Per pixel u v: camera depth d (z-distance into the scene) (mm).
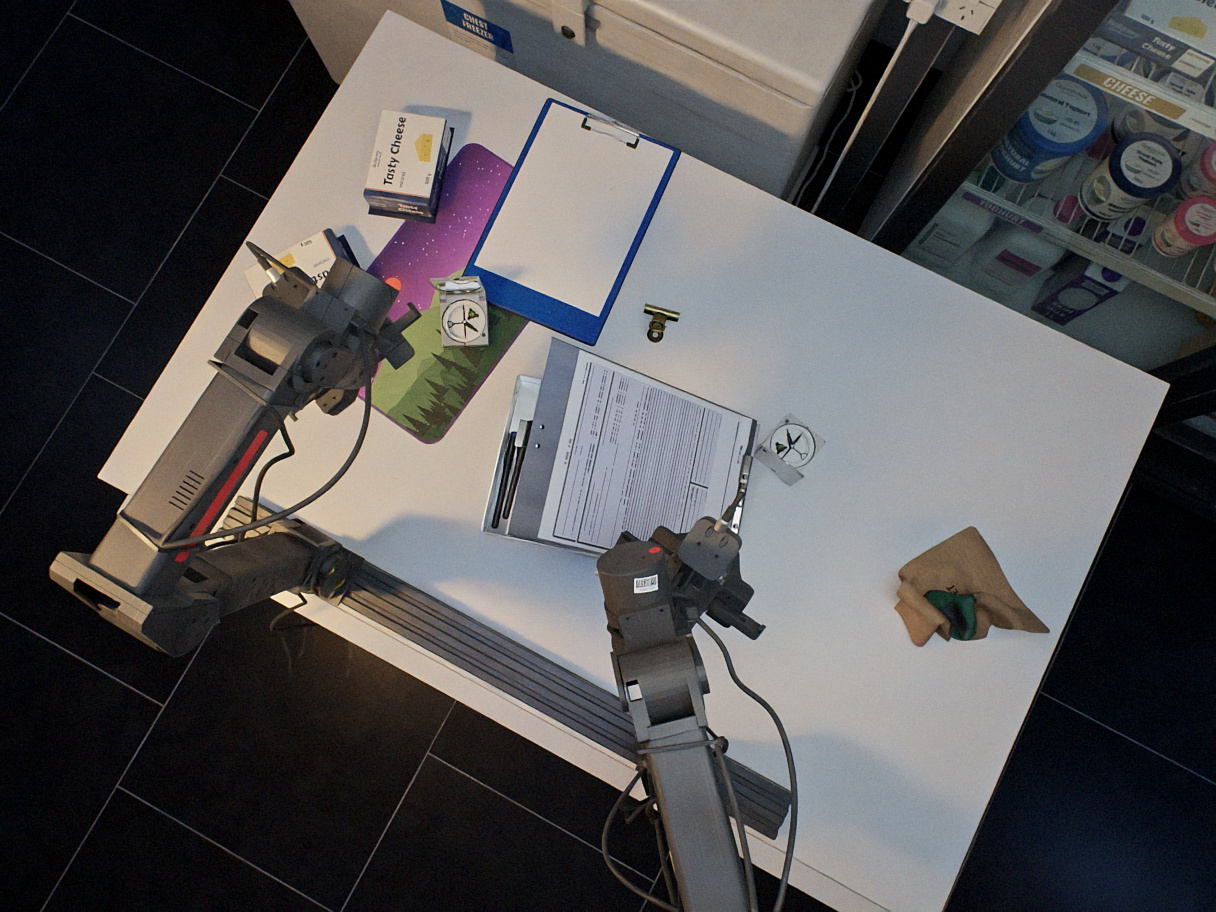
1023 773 1890
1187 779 1885
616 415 947
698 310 1152
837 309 1150
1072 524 1102
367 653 1942
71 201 2120
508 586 1095
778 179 1511
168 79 2170
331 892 1863
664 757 648
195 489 635
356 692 1928
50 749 1915
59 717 1926
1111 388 1130
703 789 641
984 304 1149
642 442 970
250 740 1914
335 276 721
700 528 750
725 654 705
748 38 1232
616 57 1406
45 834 1887
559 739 1068
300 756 1908
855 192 2108
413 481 1118
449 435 1127
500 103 1202
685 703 660
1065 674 1922
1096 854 1862
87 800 1897
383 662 1938
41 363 2056
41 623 1959
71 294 2083
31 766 1910
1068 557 1095
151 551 627
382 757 1906
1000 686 1071
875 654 1078
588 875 1864
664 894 1856
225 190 2122
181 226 2108
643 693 656
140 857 1877
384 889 1863
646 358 1142
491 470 1119
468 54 1214
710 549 749
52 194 2124
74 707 1929
